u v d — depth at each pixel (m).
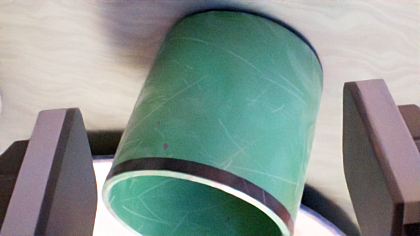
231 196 0.345
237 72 0.290
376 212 0.106
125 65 0.371
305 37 0.317
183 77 0.292
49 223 0.098
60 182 0.107
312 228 0.446
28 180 0.106
